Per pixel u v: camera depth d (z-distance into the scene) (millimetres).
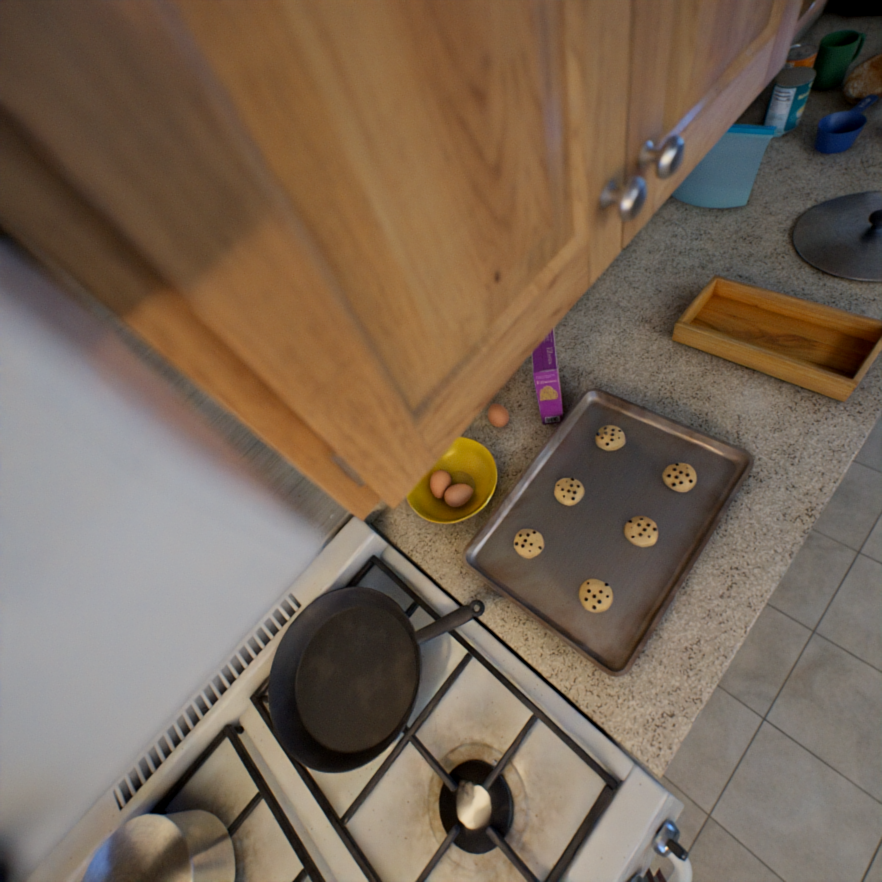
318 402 280
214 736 781
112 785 100
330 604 805
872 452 1578
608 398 888
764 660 1378
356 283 267
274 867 696
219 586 95
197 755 772
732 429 822
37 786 86
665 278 1037
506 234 334
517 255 355
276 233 213
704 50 410
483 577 777
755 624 1428
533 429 937
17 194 162
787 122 1140
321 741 721
